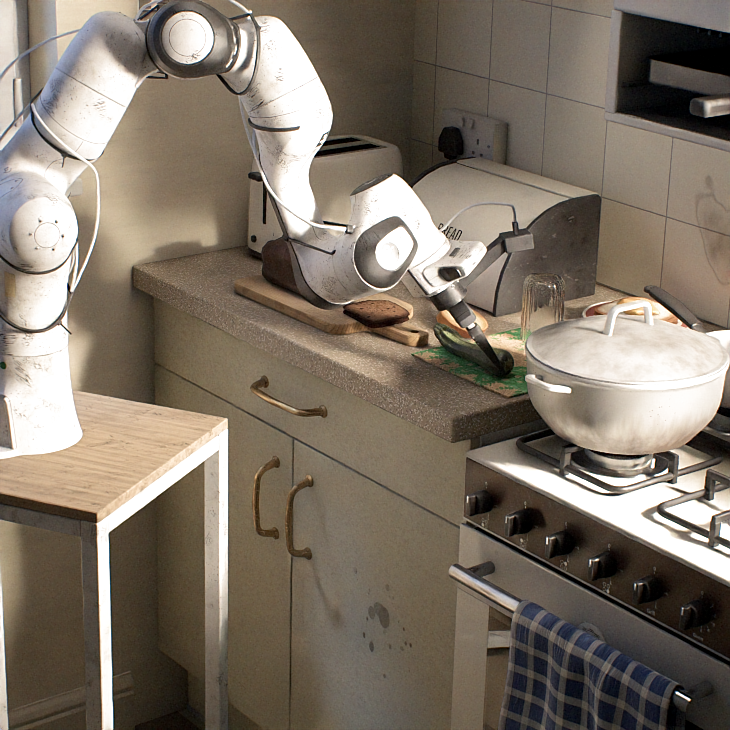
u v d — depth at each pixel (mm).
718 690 2224
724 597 2193
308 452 2900
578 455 2529
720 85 2386
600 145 3068
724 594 2192
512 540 2496
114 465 2533
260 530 2996
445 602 2682
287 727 3112
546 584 2448
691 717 2271
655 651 2301
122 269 3157
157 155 3134
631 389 2352
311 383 2856
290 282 2962
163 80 3099
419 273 2601
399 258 2538
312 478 2904
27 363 2531
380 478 2755
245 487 3075
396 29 3374
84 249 3099
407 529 2724
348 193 3153
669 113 2504
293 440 2932
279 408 2944
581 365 2389
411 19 3389
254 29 2468
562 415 2412
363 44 3337
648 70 2484
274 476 2995
